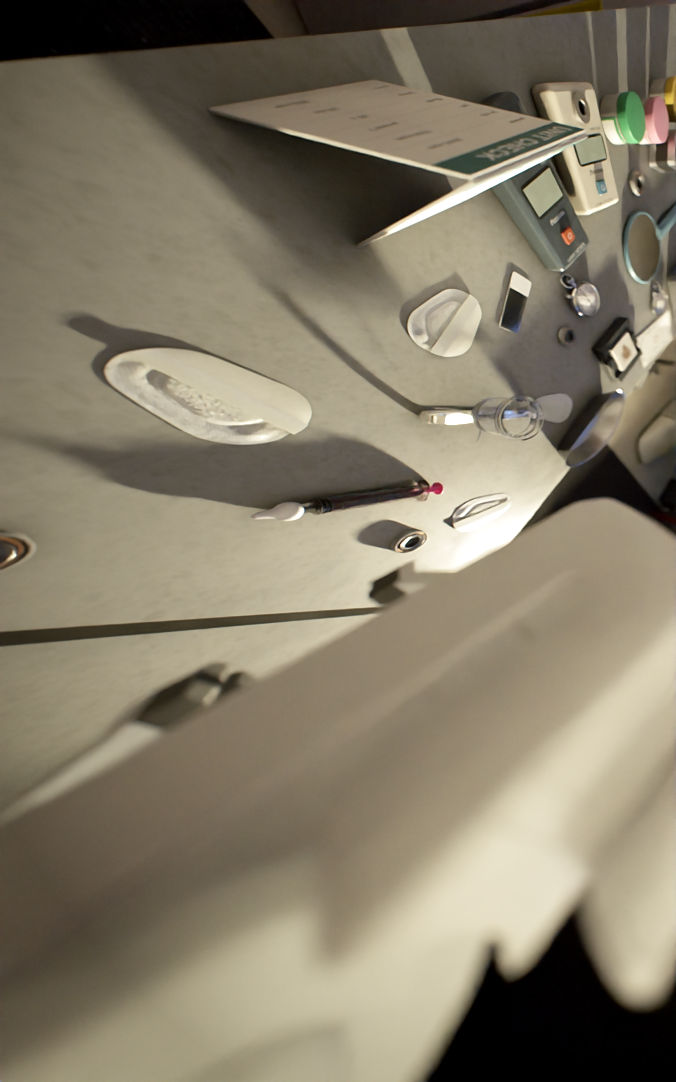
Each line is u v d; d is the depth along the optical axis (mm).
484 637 67
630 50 360
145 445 172
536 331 381
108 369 155
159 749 59
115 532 173
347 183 204
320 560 264
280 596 249
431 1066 2058
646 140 410
